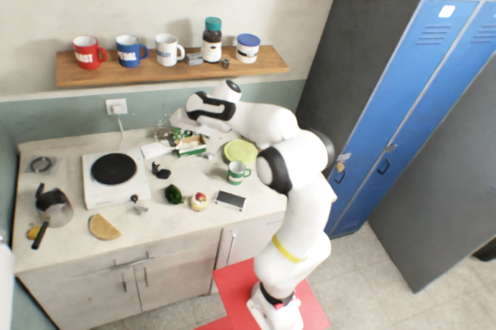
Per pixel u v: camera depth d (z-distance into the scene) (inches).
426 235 84.42
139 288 63.58
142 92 58.84
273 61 56.97
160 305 73.61
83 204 53.38
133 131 63.70
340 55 59.24
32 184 54.33
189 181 60.14
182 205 56.39
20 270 44.98
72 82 44.60
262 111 33.83
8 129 54.92
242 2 53.27
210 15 52.96
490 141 66.49
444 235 79.40
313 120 70.56
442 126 76.18
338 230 93.51
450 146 74.93
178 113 47.84
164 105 62.60
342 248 97.48
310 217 31.66
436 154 78.63
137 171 56.86
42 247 47.59
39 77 50.53
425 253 85.45
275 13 56.79
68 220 50.26
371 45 52.01
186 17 51.82
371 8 50.85
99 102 57.26
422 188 83.73
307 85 70.65
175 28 52.48
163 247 55.43
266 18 56.88
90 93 55.45
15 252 46.48
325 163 33.02
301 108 74.34
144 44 52.59
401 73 52.39
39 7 43.85
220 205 57.61
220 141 68.59
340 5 57.23
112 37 50.03
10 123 54.28
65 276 51.27
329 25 60.81
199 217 55.34
